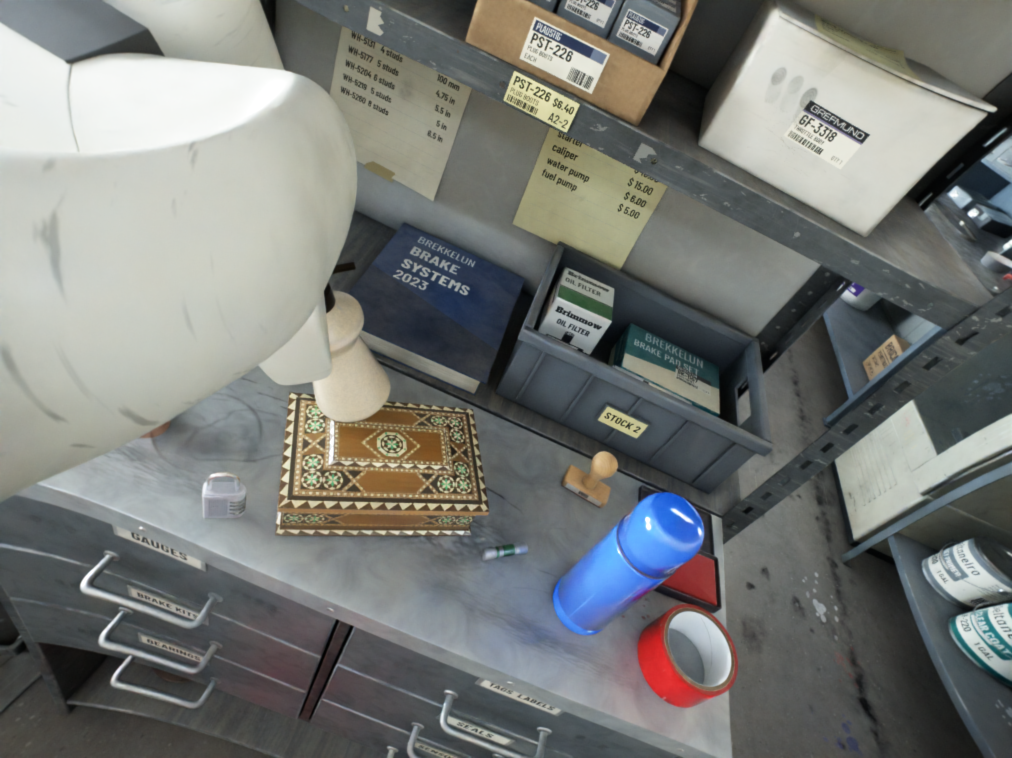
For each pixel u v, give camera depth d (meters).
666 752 0.626
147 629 0.758
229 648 0.735
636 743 0.628
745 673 1.717
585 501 0.730
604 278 0.901
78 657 1.015
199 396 0.164
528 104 0.510
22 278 0.117
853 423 0.685
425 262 0.890
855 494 2.338
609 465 0.686
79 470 0.527
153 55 0.206
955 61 0.671
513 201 0.895
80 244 0.122
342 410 0.542
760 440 0.736
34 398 0.123
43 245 0.119
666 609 0.668
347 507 0.535
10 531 0.617
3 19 0.195
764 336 0.947
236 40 0.238
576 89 0.500
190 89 0.193
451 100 0.814
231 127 0.155
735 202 0.525
